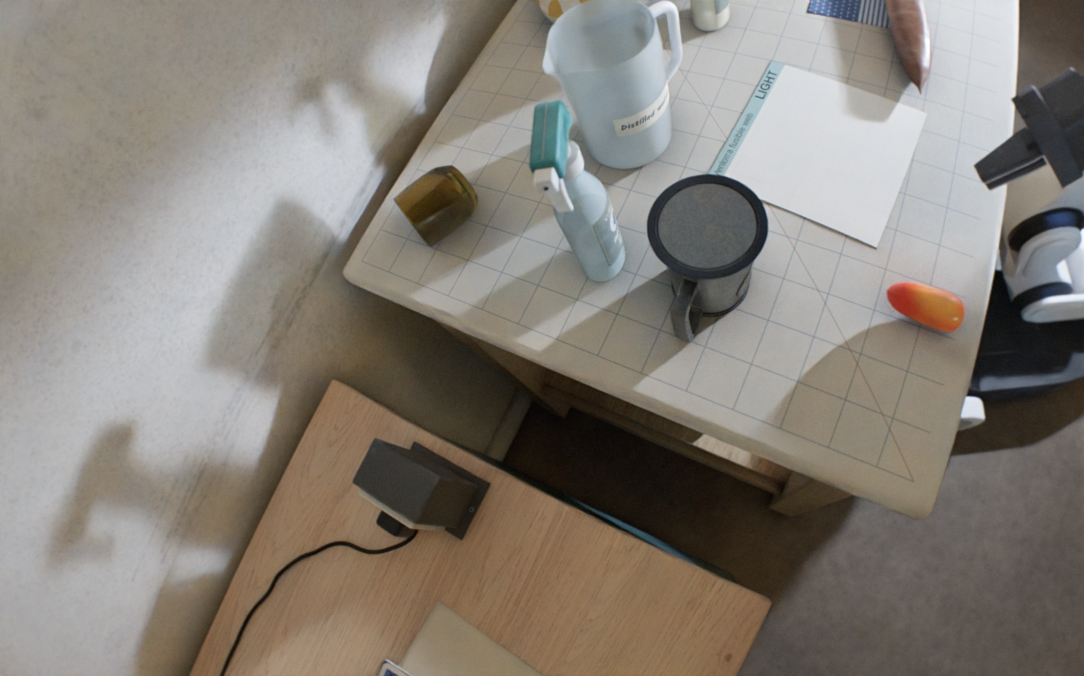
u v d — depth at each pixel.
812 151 0.625
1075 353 1.032
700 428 0.566
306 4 0.600
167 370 0.612
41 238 0.437
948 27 0.629
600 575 0.627
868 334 0.538
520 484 0.694
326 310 0.819
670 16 0.590
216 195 0.598
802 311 0.567
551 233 0.690
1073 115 0.337
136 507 0.619
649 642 0.584
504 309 0.672
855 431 0.510
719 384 0.568
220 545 0.765
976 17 0.621
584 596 0.624
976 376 1.089
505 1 0.907
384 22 0.711
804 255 0.587
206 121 0.553
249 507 0.799
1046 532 1.058
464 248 0.720
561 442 1.519
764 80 0.680
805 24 0.695
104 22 0.416
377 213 0.789
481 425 1.394
